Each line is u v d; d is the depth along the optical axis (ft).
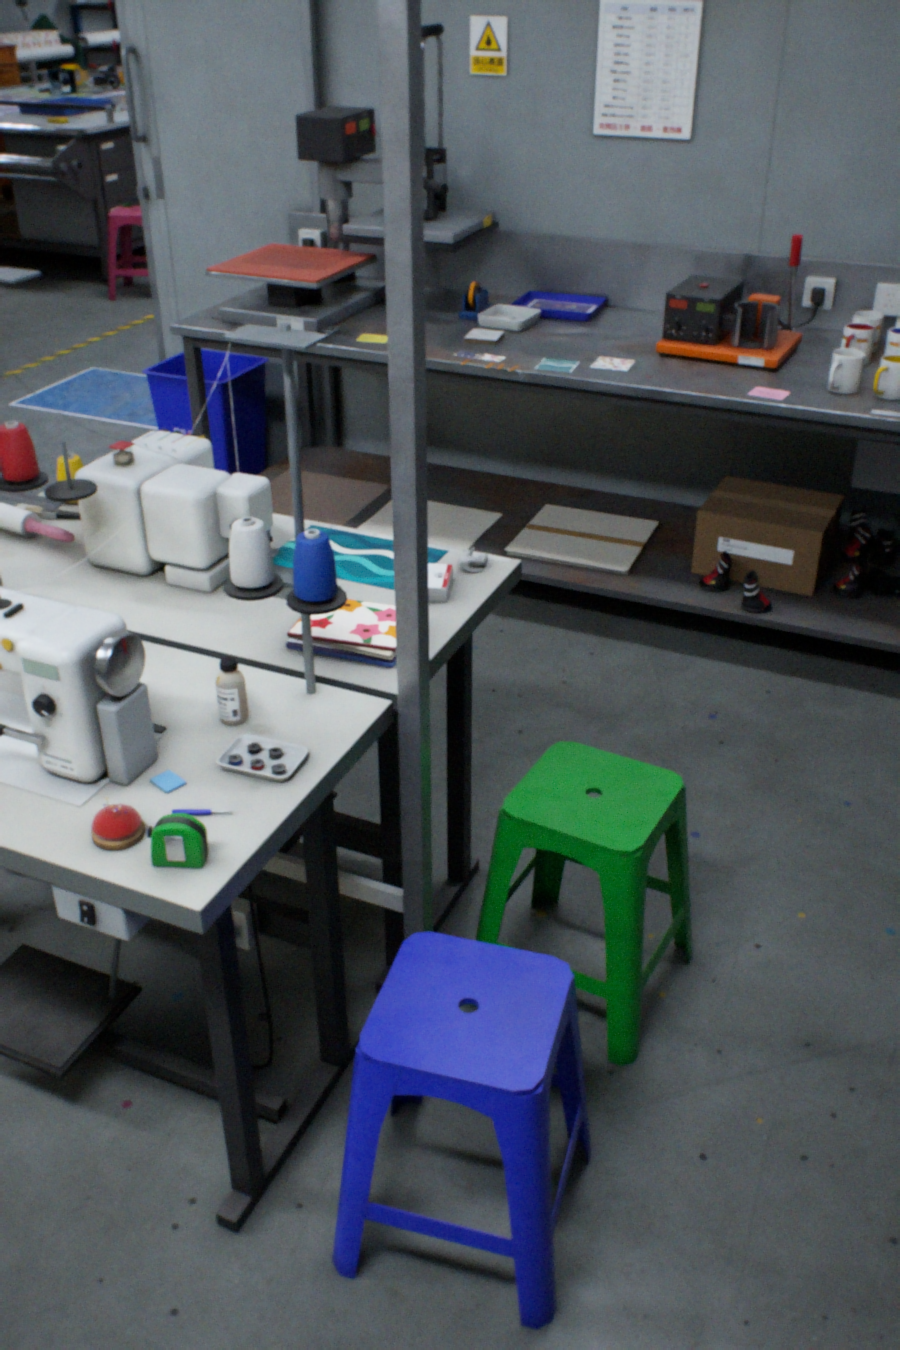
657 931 8.671
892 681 11.529
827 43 11.240
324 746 6.223
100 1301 6.348
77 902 5.532
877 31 11.037
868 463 10.278
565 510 13.340
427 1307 6.314
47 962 7.728
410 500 5.907
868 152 11.517
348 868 9.265
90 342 21.094
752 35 11.458
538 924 8.737
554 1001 6.070
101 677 5.609
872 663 11.812
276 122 13.599
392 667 6.876
